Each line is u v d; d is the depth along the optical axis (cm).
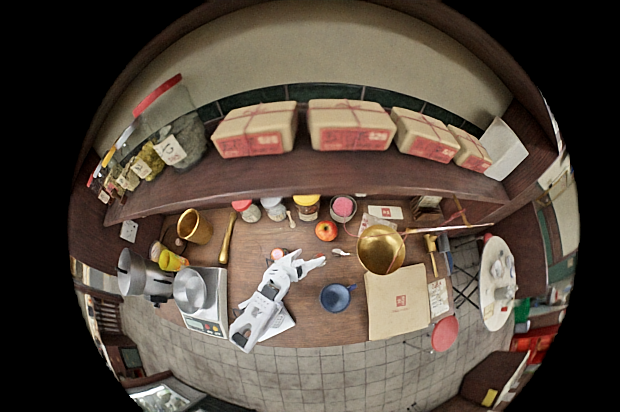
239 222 58.1
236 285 49.4
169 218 57.4
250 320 27.2
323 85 22.5
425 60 13.4
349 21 8.8
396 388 91.0
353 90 23.6
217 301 41.0
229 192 19.1
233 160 21.3
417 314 45.4
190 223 51.0
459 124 26.3
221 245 54.3
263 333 30.1
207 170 20.6
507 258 64.2
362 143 20.5
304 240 56.5
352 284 46.8
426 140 18.8
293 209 60.7
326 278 52.0
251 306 28.8
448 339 73.7
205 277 43.1
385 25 8.3
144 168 15.8
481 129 24.7
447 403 61.7
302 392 91.6
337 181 20.0
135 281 22.7
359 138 19.6
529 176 13.3
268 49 13.5
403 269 51.4
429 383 88.0
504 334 92.0
